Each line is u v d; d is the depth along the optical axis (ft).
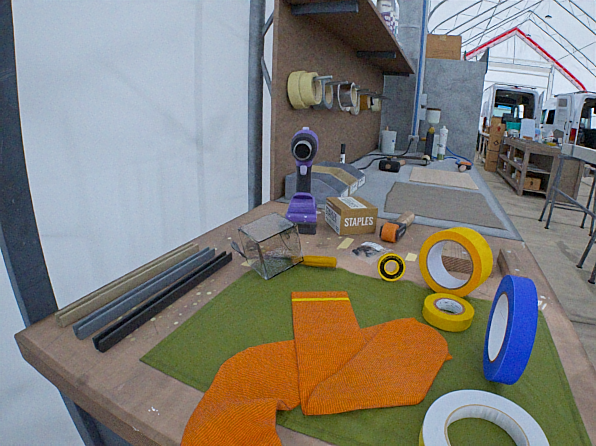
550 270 8.451
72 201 2.564
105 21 2.472
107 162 2.851
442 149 6.809
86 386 0.996
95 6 2.337
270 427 0.917
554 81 57.777
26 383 2.231
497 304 1.220
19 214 1.171
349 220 2.501
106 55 2.577
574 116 29.603
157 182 3.490
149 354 1.195
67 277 2.596
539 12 45.150
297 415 0.985
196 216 4.237
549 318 1.495
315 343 1.297
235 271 1.904
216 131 4.306
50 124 2.245
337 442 0.889
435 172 5.380
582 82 55.115
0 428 2.016
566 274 8.203
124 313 1.434
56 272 2.486
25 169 1.169
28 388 2.245
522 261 2.160
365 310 1.572
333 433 0.920
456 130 7.979
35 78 2.035
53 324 1.283
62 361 1.086
